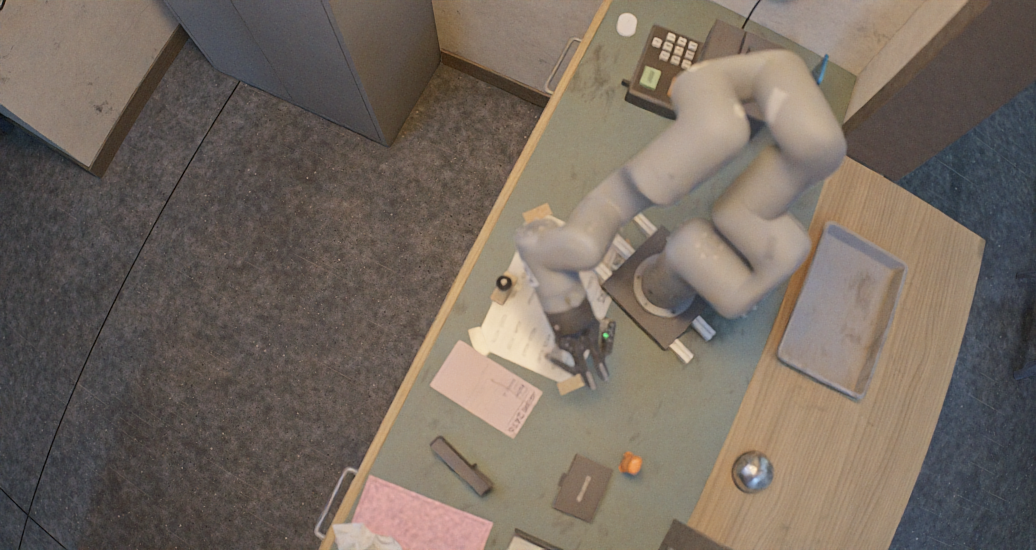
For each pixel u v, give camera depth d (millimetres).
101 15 1997
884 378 1317
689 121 834
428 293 2316
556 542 1251
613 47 1471
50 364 2246
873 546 1241
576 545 1250
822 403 1307
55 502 2132
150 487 2160
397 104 2276
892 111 1198
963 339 2287
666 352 1329
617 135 1425
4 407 2203
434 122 2449
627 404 1308
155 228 2361
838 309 1345
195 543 2122
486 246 1373
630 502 1267
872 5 1239
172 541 2121
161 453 2187
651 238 1350
